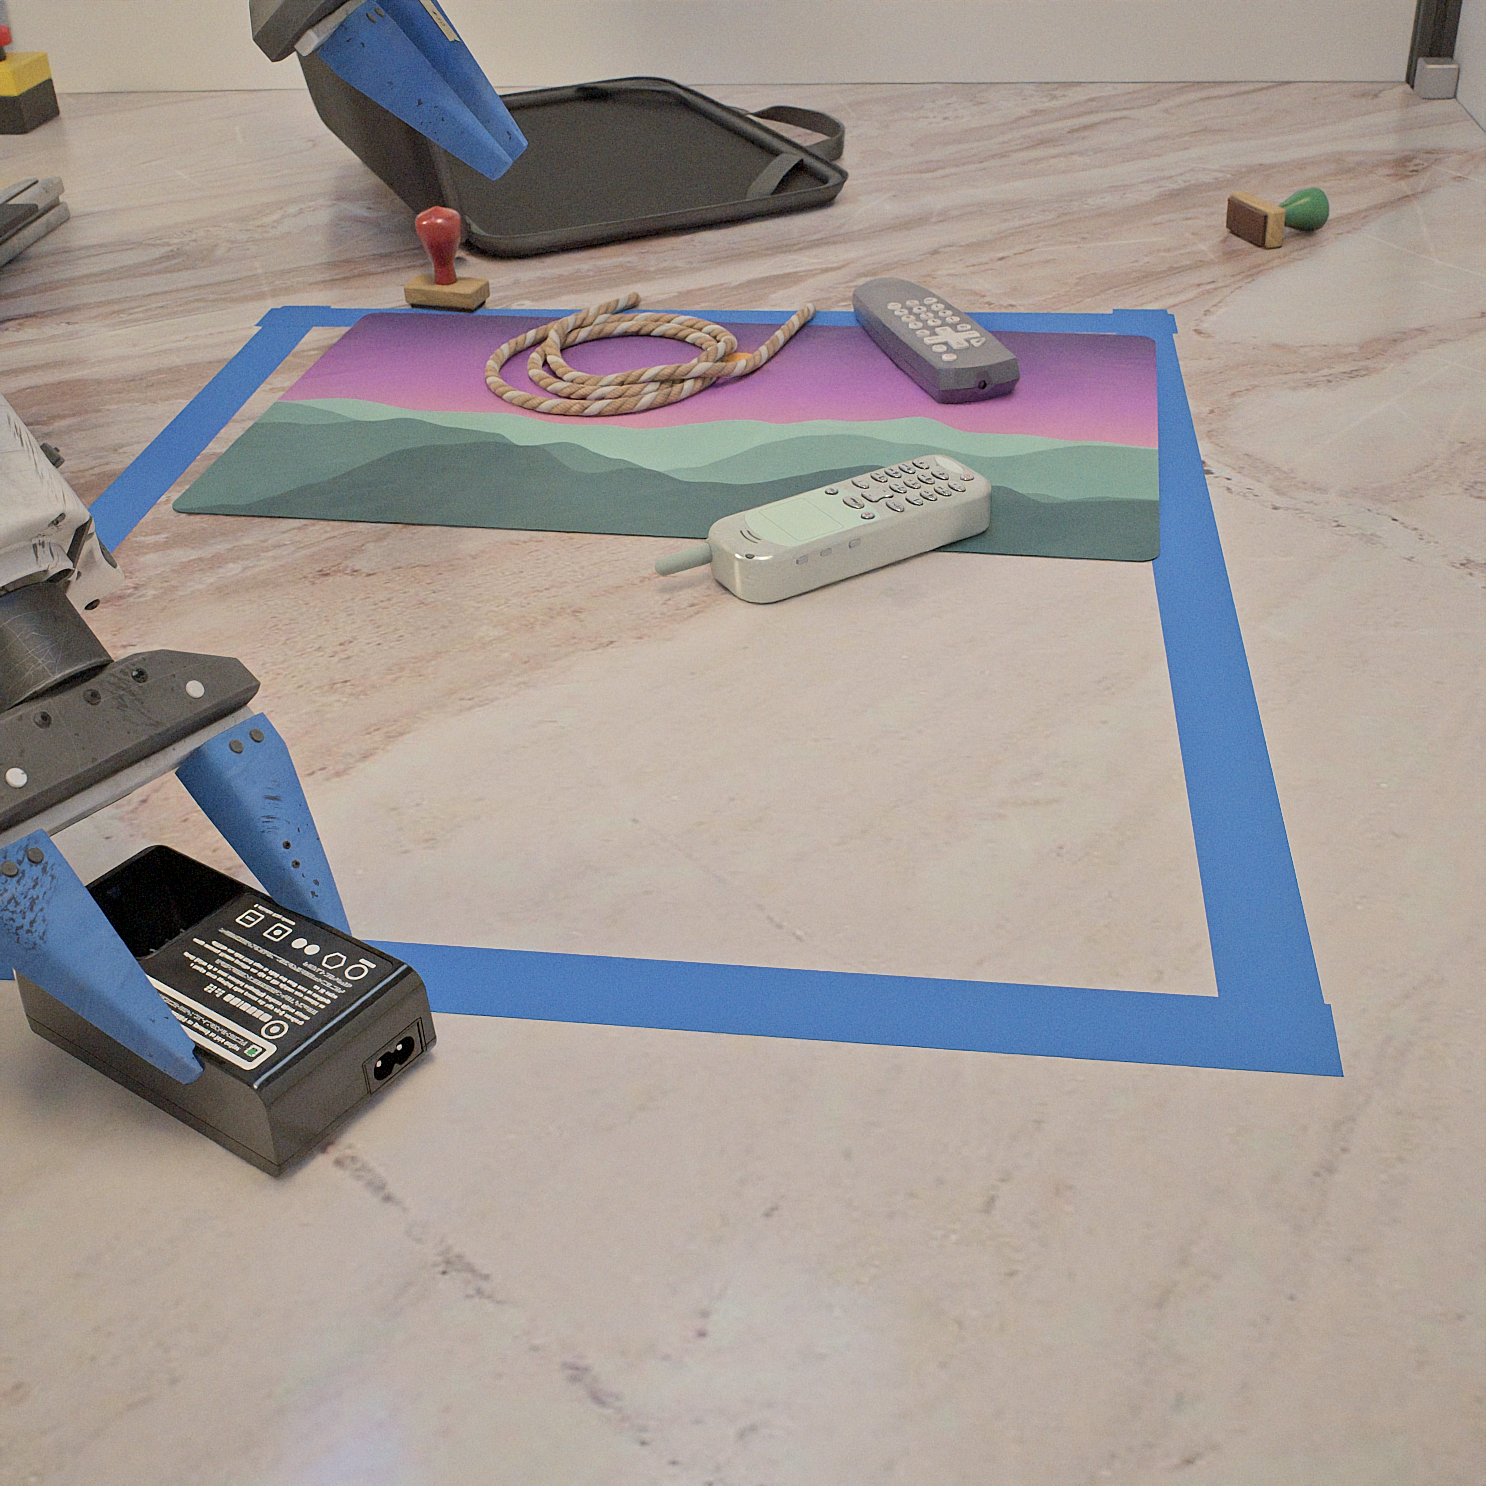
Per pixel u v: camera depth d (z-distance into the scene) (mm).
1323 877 609
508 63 1587
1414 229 1183
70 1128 529
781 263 1165
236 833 556
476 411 972
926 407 956
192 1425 442
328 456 929
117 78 1632
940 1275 473
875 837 637
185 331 1098
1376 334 1027
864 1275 474
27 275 1201
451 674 742
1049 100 1495
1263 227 1149
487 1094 536
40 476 520
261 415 978
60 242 1260
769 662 741
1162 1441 429
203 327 1103
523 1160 513
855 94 1533
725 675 734
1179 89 1513
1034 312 1074
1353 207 1227
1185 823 638
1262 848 624
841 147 1363
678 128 1434
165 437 960
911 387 980
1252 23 1501
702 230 1229
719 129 1427
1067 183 1294
